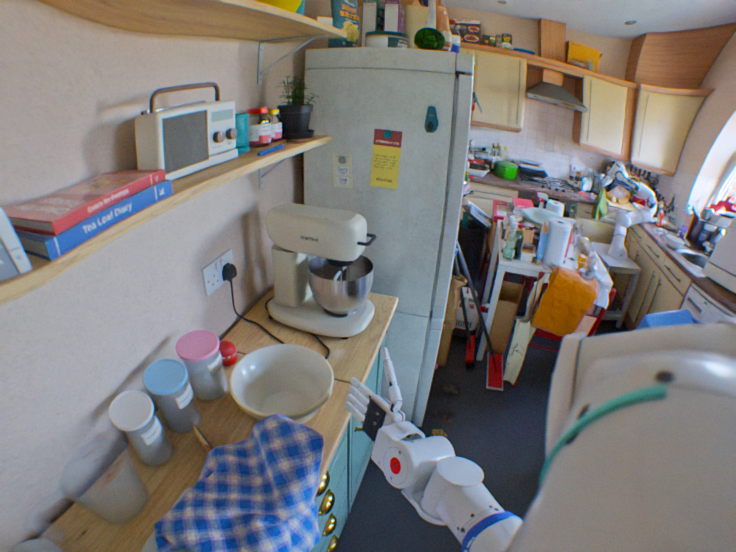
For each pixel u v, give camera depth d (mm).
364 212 1379
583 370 185
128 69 531
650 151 2563
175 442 698
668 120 2377
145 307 747
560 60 2671
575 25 2450
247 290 1215
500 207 2766
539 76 2977
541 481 129
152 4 387
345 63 1147
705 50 2211
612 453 82
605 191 2922
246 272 1192
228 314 1118
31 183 407
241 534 488
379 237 1406
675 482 63
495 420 1875
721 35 2162
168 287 825
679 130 2378
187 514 483
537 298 1785
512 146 3400
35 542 424
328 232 1012
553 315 1724
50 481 484
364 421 680
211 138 682
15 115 376
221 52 805
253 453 649
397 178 1286
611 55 2586
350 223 1003
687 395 83
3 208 361
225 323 1106
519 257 2064
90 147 503
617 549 58
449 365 2306
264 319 1172
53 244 312
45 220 314
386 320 1199
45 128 410
